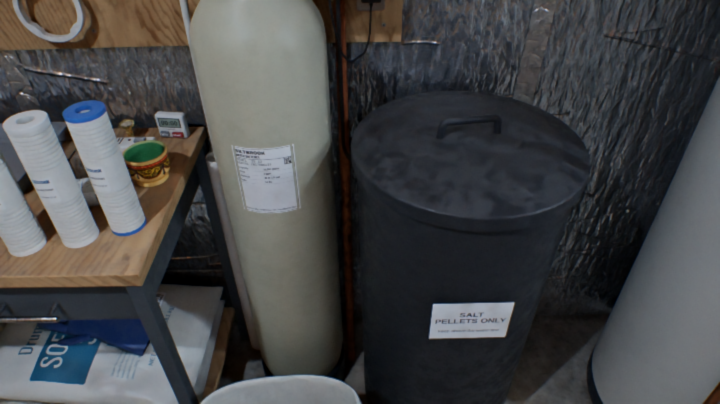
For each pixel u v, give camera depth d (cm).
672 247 112.5
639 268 128.6
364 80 120.6
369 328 124.7
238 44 83.6
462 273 93.2
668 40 115.3
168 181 106.2
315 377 114.3
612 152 134.7
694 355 112.2
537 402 153.6
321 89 96.2
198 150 119.0
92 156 81.9
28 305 94.0
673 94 124.0
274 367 144.1
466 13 110.7
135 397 122.7
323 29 93.0
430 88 121.8
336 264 128.9
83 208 88.3
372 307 117.0
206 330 140.3
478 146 96.6
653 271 120.2
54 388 122.2
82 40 111.2
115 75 118.6
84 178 97.9
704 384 113.1
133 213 91.4
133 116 125.6
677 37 114.9
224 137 96.5
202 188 131.8
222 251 146.2
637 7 110.6
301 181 102.9
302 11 87.2
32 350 127.3
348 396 114.5
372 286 112.3
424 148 96.5
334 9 105.3
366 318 125.0
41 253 89.4
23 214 85.7
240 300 156.0
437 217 84.8
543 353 167.3
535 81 121.2
